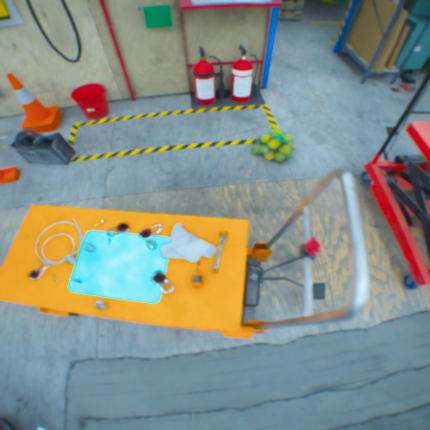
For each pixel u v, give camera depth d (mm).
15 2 1387
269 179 1749
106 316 827
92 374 1166
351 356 1190
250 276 1129
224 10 1609
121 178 1774
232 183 1735
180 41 1792
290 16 3104
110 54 1815
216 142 1927
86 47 1735
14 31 1543
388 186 1468
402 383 1108
